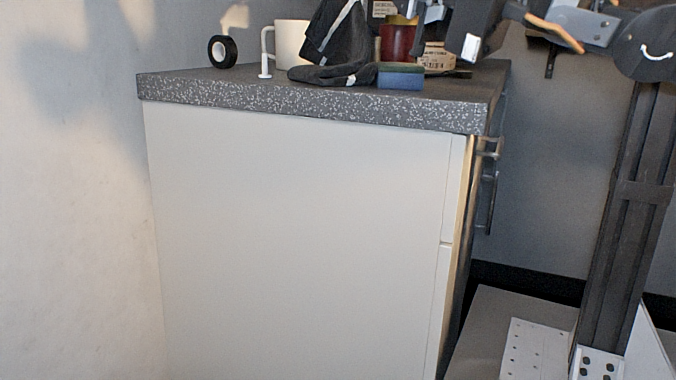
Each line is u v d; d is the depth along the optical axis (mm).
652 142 565
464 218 795
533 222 1805
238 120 695
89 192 682
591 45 384
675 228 1632
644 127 572
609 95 1587
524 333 809
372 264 683
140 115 753
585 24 373
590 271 685
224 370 867
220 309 824
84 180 670
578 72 1601
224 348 850
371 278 690
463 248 911
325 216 688
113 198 726
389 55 904
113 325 767
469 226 1008
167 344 905
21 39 556
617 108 1590
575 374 657
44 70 589
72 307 684
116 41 687
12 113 559
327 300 732
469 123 563
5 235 574
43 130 600
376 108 601
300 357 788
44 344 649
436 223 627
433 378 705
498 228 1863
